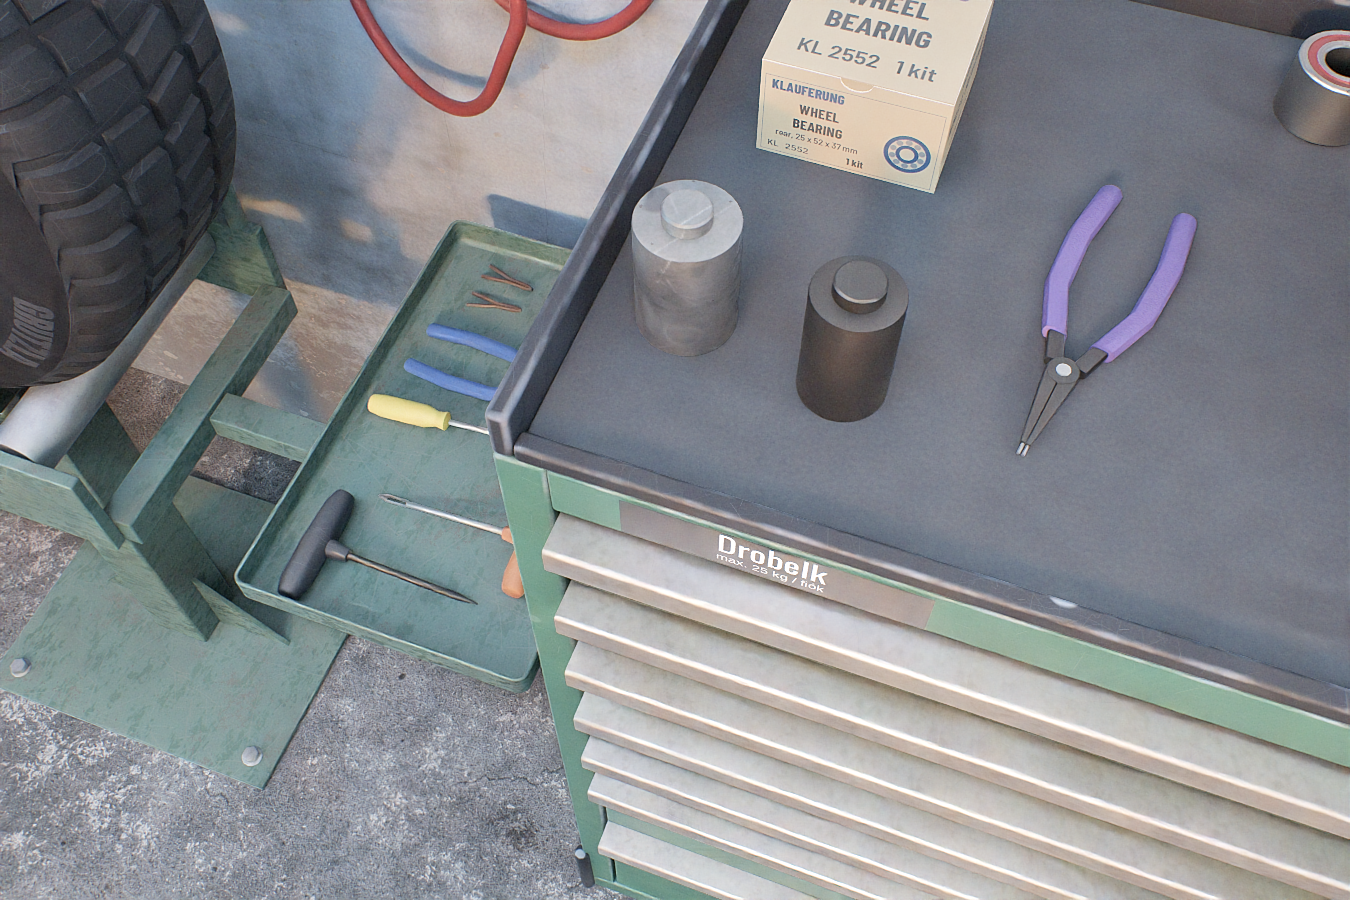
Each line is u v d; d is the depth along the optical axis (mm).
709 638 673
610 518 609
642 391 613
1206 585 557
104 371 1016
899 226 670
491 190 1197
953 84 638
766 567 592
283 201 1333
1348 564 563
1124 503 579
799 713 666
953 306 641
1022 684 580
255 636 1569
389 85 1128
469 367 1088
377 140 1197
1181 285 648
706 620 613
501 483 620
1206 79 730
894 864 829
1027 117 714
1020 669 584
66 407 990
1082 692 578
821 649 594
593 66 1024
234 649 1560
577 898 1408
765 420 604
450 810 1462
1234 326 634
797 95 661
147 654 1557
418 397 1072
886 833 771
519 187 1179
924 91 635
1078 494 582
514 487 618
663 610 676
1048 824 694
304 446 1049
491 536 1000
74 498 956
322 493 1022
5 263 770
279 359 1624
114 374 1026
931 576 551
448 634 955
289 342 1578
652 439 598
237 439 1077
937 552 566
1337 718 523
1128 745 565
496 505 1015
